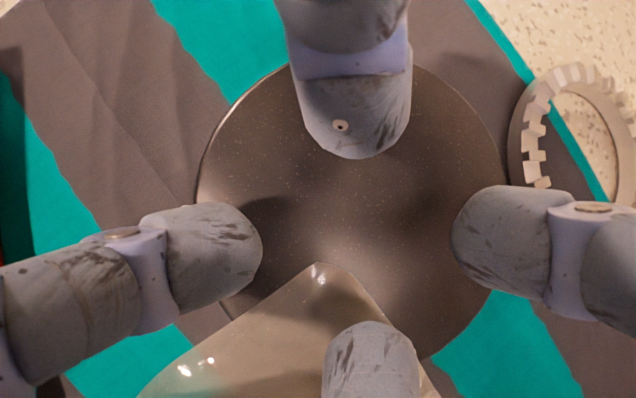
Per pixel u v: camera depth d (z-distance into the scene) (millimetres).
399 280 116
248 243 82
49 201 109
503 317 134
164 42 118
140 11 117
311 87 64
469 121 125
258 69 123
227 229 80
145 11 117
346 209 114
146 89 116
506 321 134
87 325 52
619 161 148
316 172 113
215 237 77
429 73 124
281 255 111
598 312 50
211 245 76
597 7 156
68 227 110
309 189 112
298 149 113
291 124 114
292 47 54
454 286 120
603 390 144
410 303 117
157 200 115
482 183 124
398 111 69
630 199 139
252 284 110
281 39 125
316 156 113
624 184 144
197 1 120
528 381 136
